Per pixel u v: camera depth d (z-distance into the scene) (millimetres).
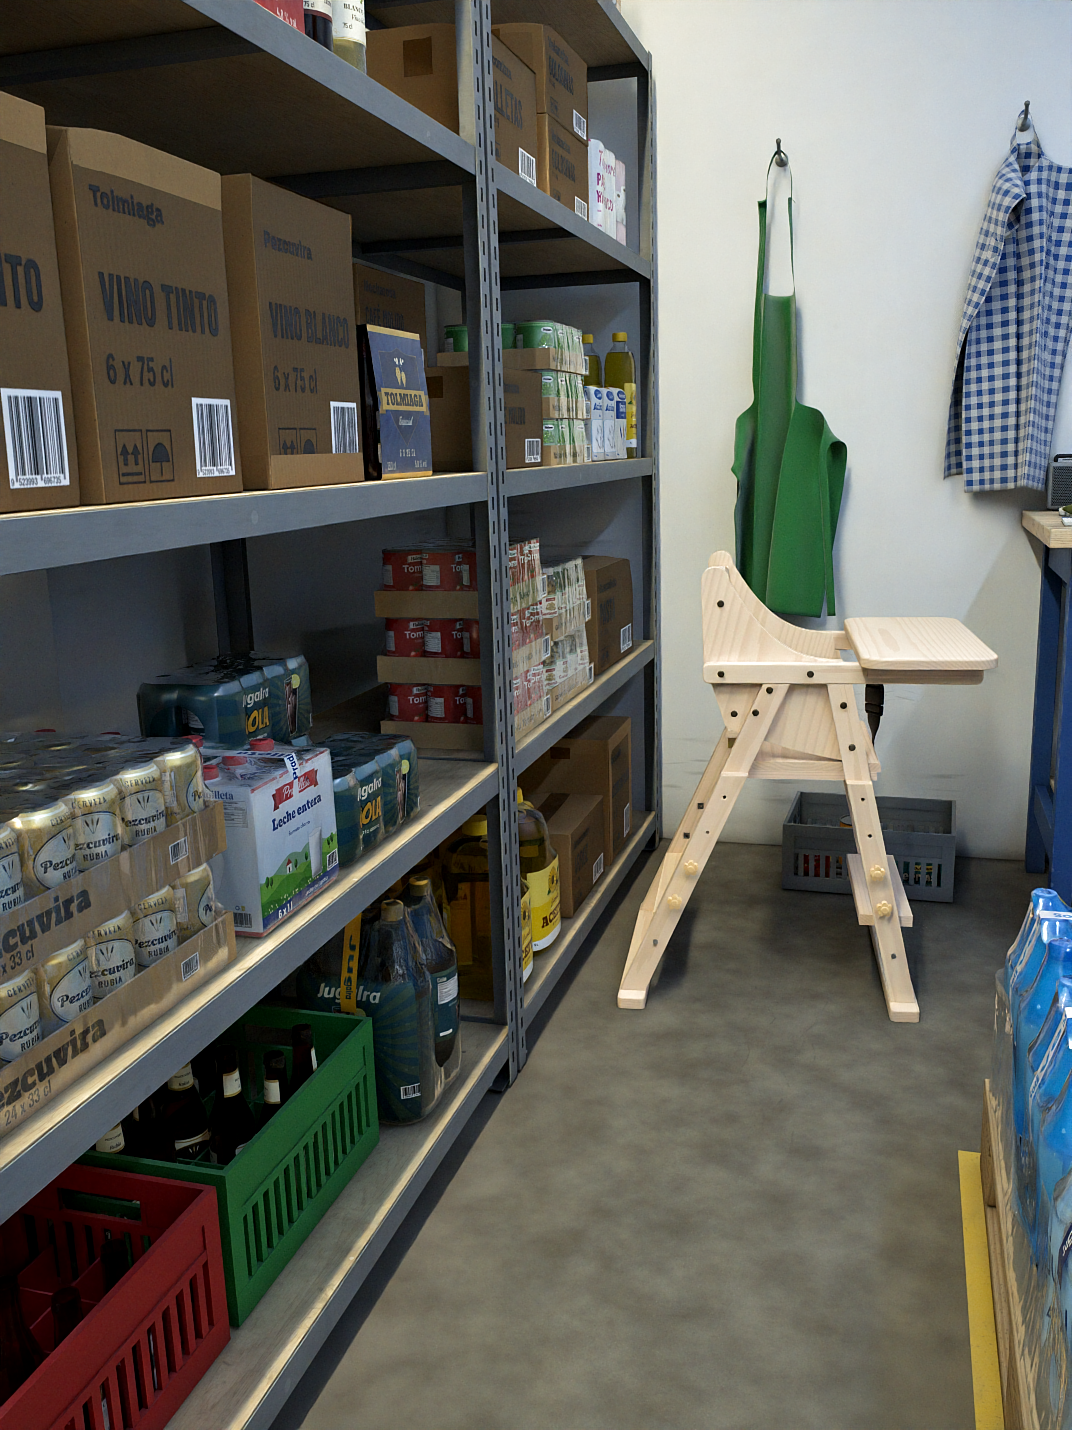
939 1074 2136
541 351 2313
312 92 1489
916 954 2632
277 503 1280
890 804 3192
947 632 2456
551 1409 1418
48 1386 1091
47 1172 962
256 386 1300
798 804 3224
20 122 933
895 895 2474
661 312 3149
